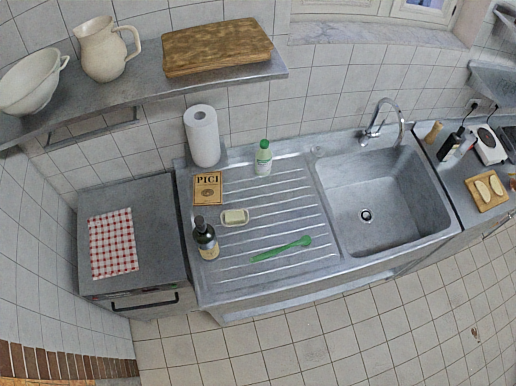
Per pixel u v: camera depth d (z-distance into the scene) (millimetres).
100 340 1328
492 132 1482
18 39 594
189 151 1232
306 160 1394
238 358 1778
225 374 1723
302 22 996
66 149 1060
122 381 1647
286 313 1928
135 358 1730
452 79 1217
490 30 929
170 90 670
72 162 1133
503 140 1454
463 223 1253
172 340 1816
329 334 1857
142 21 727
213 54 672
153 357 1750
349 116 1337
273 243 1210
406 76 1162
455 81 1233
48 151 1031
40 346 797
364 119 1378
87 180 1262
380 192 1651
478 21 912
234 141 1313
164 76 695
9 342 629
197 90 689
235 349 1806
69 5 589
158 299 1324
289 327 1882
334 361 1769
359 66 1075
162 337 1821
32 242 958
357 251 1487
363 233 1534
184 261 1183
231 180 1341
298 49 959
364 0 951
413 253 1295
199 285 1117
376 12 997
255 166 1305
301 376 1723
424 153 1464
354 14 1004
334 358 1777
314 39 939
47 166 1098
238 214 1227
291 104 1194
